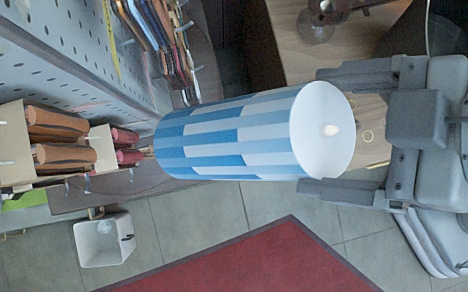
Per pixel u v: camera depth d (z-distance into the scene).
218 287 1.662
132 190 0.875
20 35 0.186
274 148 0.339
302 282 1.659
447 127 0.248
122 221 1.516
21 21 0.192
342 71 0.335
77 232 1.456
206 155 0.412
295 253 1.664
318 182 0.327
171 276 1.665
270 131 0.340
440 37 0.723
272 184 1.680
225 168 0.402
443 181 0.247
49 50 0.224
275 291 1.659
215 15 1.263
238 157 0.377
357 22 0.813
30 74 0.251
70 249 1.677
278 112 0.337
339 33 0.812
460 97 0.251
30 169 0.247
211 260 1.666
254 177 0.389
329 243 1.669
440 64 0.265
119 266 1.673
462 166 0.245
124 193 0.876
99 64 0.339
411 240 1.586
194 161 0.432
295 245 1.665
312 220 1.673
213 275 1.664
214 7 1.190
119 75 0.408
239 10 1.265
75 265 1.674
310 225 1.673
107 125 0.459
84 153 0.330
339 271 1.660
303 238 1.666
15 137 0.248
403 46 0.608
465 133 0.237
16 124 0.248
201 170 0.436
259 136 0.350
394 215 1.615
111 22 0.424
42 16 0.224
